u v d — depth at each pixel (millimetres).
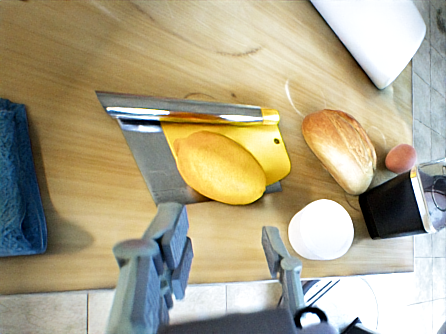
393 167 415
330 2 312
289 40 324
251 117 272
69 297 647
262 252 297
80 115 201
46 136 189
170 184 238
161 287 106
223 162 208
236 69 280
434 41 1856
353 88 397
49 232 189
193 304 828
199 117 242
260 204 296
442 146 1916
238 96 281
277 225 310
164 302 105
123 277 82
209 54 262
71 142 197
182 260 126
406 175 293
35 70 186
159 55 235
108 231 211
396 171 425
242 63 285
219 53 269
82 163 201
